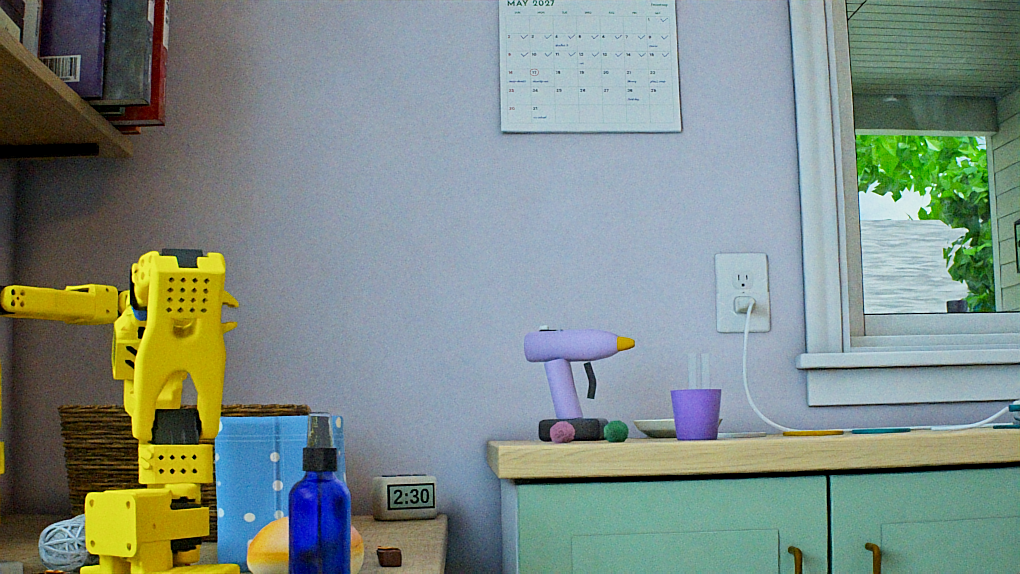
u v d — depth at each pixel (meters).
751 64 2.070
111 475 1.475
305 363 1.998
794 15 2.064
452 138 2.039
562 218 2.034
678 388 2.018
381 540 1.521
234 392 1.989
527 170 2.039
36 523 1.755
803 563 1.435
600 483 1.435
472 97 2.046
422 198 2.028
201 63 2.033
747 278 2.032
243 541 1.174
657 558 1.428
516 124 2.036
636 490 1.435
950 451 1.442
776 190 2.053
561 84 2.048
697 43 2.069
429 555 1.335
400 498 1.850
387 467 1.988
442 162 2.035
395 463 1.990
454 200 2.030
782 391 2.024
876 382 2.019
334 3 2.051
